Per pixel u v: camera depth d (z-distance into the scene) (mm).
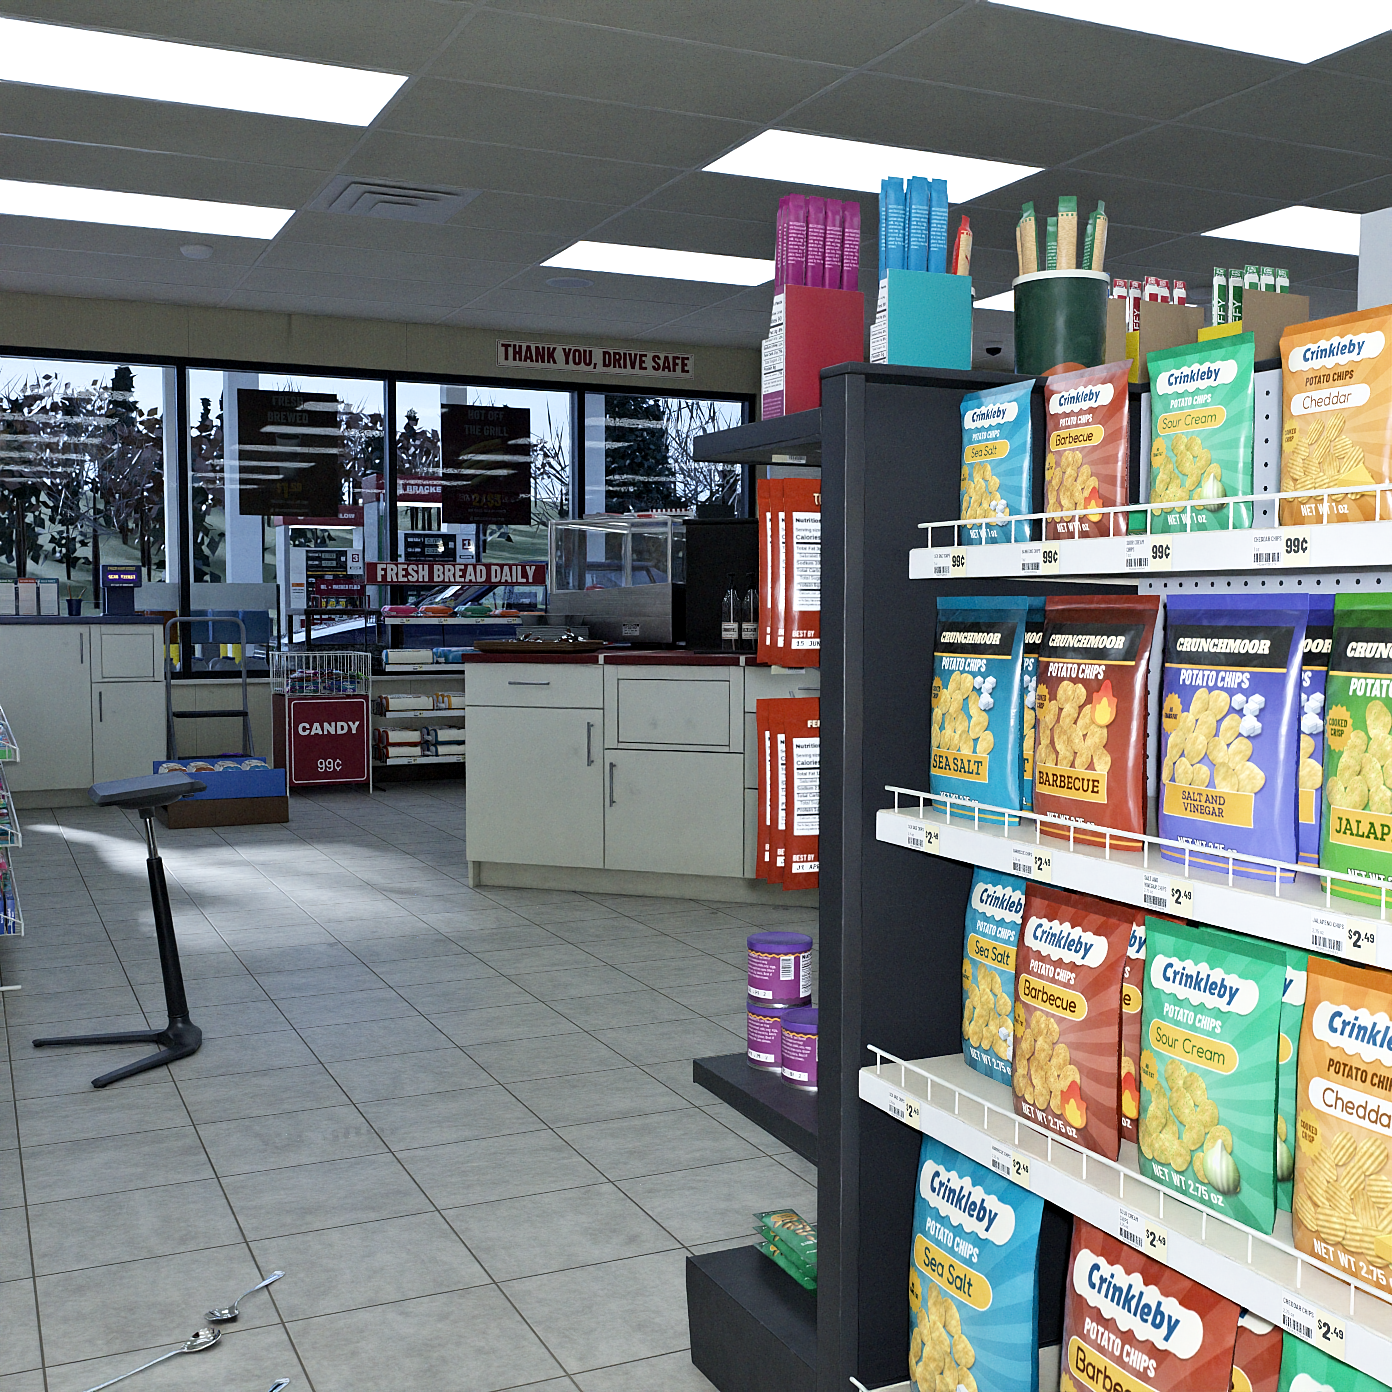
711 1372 2084
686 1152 2968
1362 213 6592
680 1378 2098
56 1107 3234
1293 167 5924
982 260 7514
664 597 6094
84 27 4484
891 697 1812
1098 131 5477
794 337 1982
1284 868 1276
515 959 4594
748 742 5356
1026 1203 1569
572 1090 3349
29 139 5575
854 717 1732
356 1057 3593
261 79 4930
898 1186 1855
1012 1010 1663
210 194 6317
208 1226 2613
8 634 7861
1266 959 1286
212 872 6098
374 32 4536
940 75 4901
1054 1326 1972
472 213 6620
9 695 7879
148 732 8169
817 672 5259
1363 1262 1169
